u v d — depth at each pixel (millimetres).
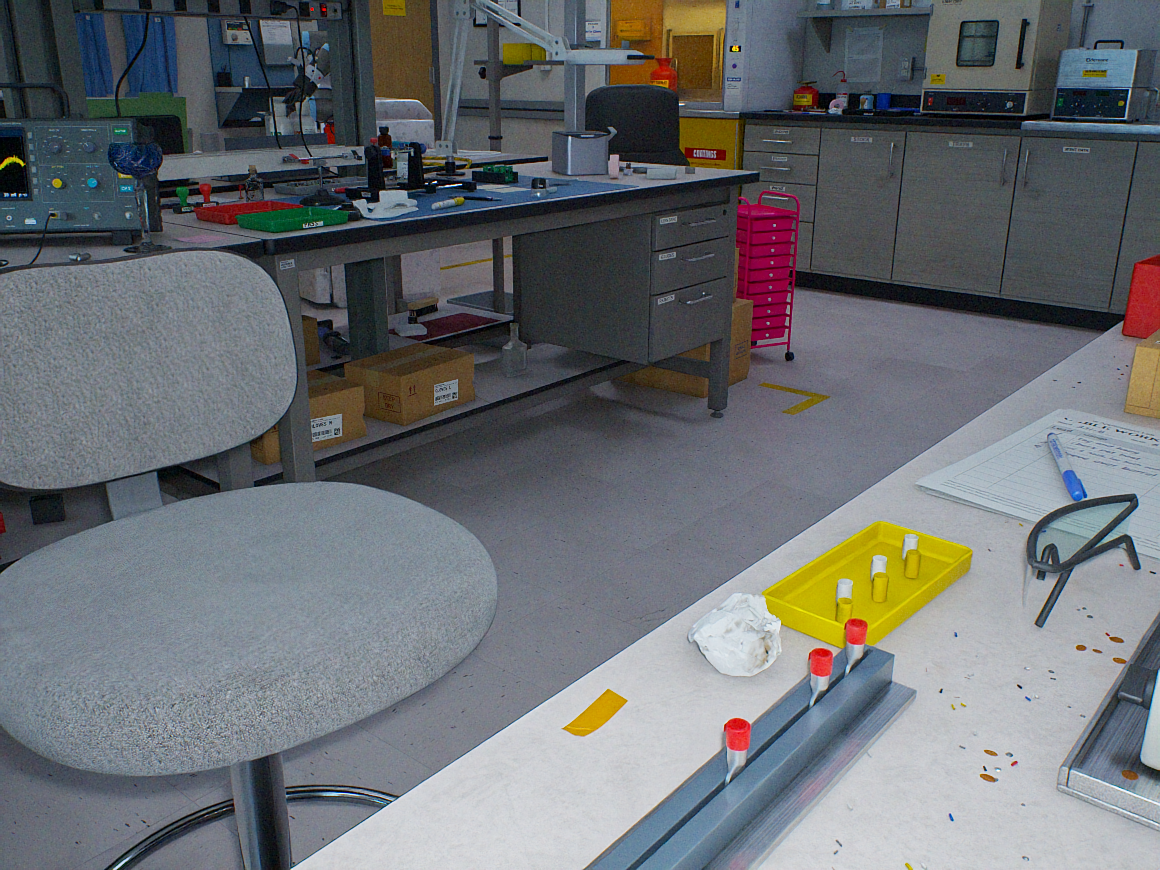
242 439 1199
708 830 424
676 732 523
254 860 1119
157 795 1713
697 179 3087
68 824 1647
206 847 1600
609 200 2762
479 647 2153
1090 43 4996
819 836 452
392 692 893
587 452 3242
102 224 1898
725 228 3311
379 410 2895
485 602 994
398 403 2844
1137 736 514
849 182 5270
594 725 528
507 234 2585
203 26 6169
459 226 2370
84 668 833
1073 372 1144
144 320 1119
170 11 2480
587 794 478
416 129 5059
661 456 3211
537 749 509
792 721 499
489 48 3924
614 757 504
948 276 5070
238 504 1150
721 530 2700
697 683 564
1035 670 578
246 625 901
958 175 4918
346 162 3013
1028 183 4729
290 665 856
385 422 2885
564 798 475
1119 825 460
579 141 3159
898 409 3660
